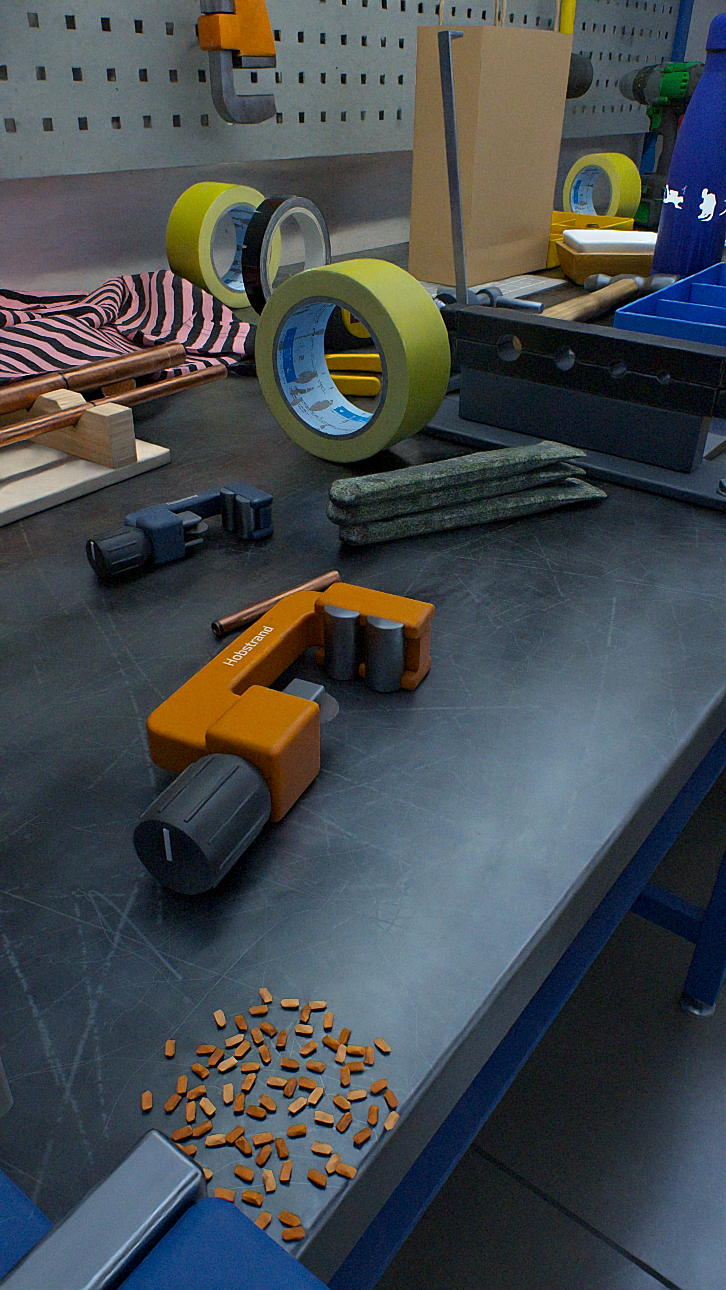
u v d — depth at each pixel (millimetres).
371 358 733
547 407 576
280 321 543
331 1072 221
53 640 385
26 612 404
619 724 343
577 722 343
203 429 615
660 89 1416
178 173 1000
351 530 459
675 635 398
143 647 382
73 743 326
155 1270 71
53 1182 198
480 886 273
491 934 257
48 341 644
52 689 355
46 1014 233
